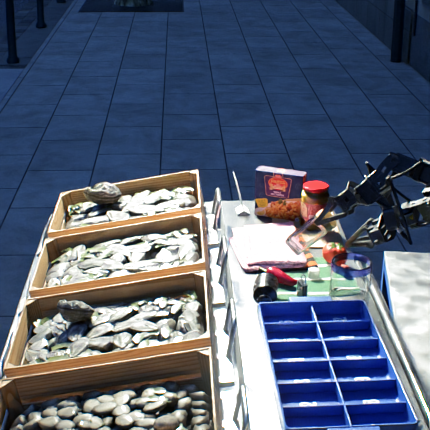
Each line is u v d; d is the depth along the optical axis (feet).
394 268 8.133
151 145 18.777
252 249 6.975
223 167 17.515
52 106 21.609
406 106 22.006
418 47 25.475
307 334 5.842
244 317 6.078
